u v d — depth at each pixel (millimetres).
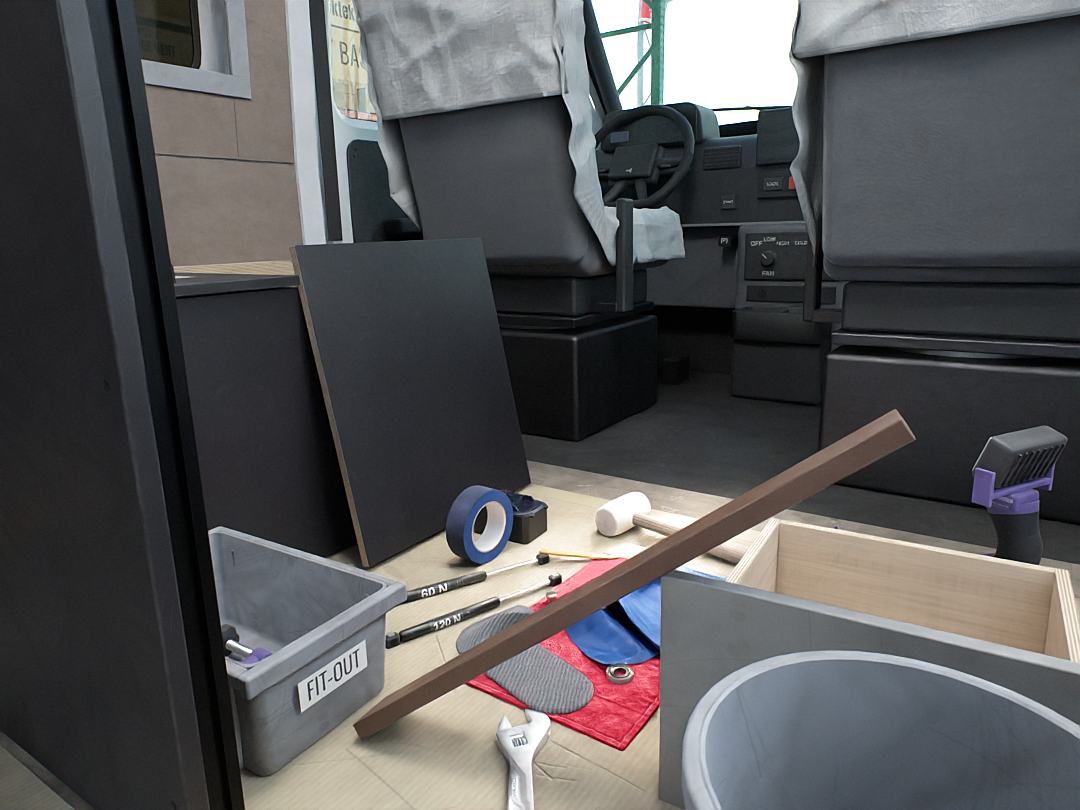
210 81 1526
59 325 526
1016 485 907
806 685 437
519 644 667
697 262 2425
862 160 1255
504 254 1761
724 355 2564
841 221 1312
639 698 808
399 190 1884
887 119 1210
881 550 851
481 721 785
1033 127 1111
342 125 1899
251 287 1013
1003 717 400
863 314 1390
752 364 2155
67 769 704
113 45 478
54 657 665
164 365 527
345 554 1202
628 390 1988
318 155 1839
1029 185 1142
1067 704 482
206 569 566
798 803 448
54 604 639
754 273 2219
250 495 1061
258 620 960
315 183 1798
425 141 1754
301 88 1724
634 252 1811
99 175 469
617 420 1955
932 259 1262
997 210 1178
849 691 438
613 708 793
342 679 765
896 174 1235
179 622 547
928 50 1144
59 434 564
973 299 1285
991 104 1128
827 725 443
